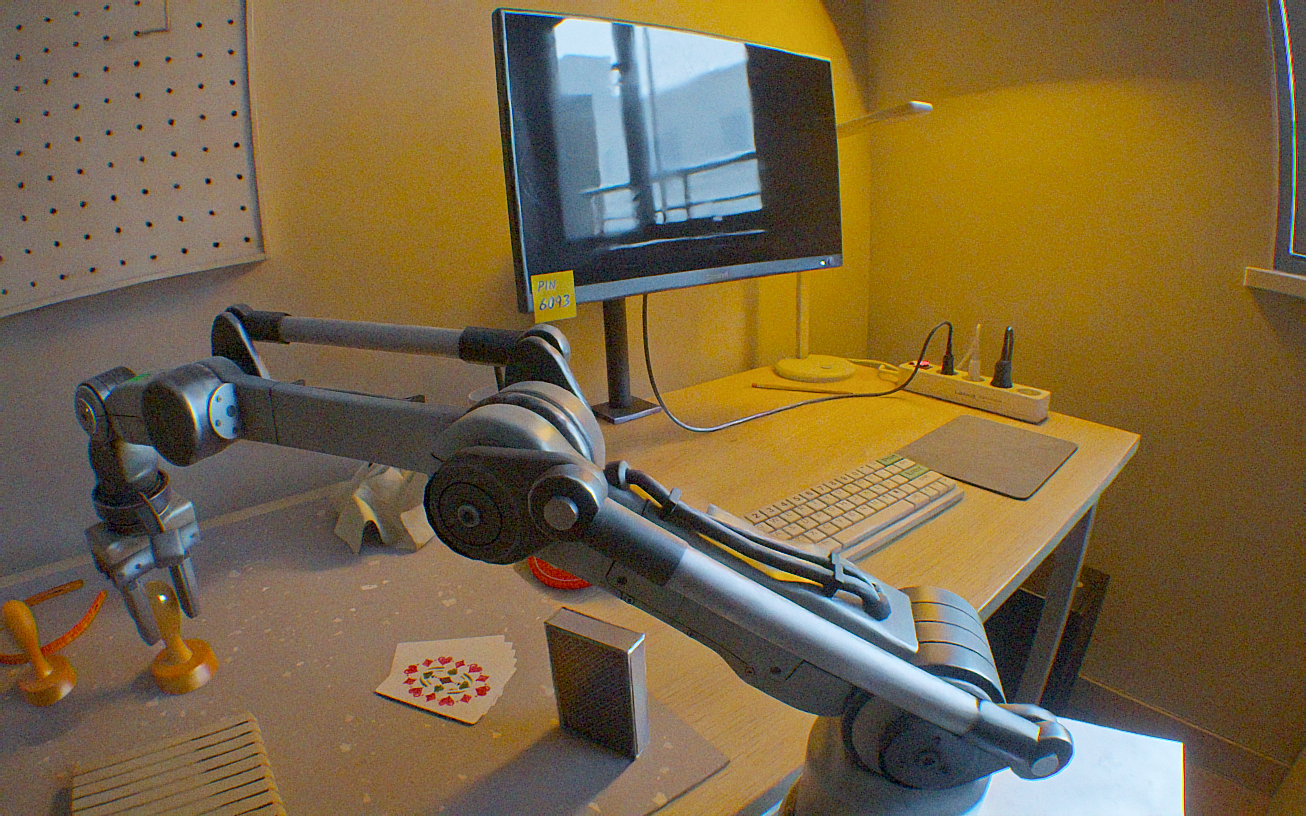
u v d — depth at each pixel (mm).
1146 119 862
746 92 789
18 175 488
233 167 645
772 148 833
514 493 224
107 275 585
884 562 580
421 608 541
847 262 1386
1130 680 1083
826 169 905
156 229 609
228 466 745
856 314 1449
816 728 293
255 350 339
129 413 315
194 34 570
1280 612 802
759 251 852
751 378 1176
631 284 741
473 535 235
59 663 403
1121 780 374
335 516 688
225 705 410
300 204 727
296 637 496
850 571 252
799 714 410
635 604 261
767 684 252
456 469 227
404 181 800
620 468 249
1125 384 1020
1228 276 817
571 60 638
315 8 665
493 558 237
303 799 336
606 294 724
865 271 1435
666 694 439
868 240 1417
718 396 1084
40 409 581
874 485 689
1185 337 907
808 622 201
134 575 364
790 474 779
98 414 320
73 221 545
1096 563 1127
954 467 757
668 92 719
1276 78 684
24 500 582
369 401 296
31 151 491
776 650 245
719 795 350
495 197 882
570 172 667
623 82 681
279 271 732
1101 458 754
